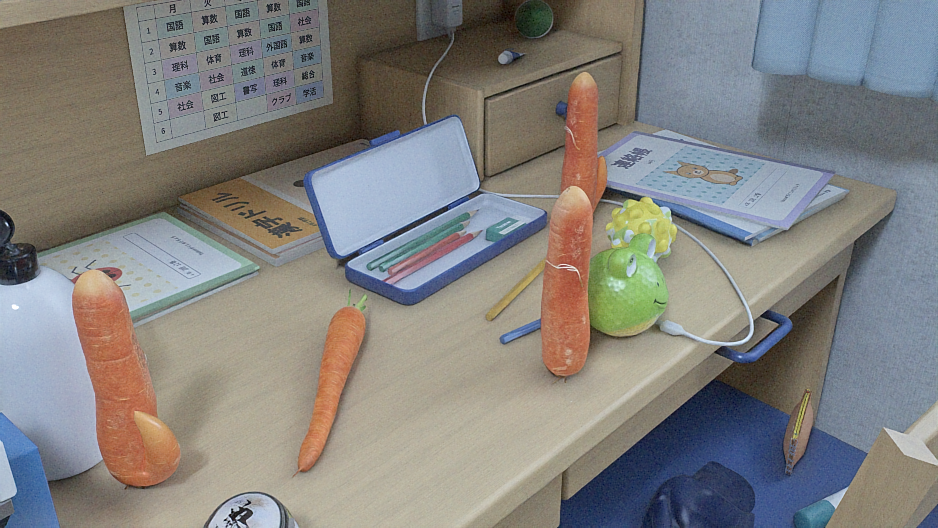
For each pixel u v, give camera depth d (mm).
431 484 632
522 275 893
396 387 732
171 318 826
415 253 919
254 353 776
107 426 594
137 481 615
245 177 1068
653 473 1042
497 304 831
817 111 1121
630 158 1110
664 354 771
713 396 1169
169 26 968
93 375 580
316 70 1128
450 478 638
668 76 1247
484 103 1064
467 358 768
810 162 1150
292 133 1133
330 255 883
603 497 1008
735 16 1151
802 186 1033
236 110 1062
